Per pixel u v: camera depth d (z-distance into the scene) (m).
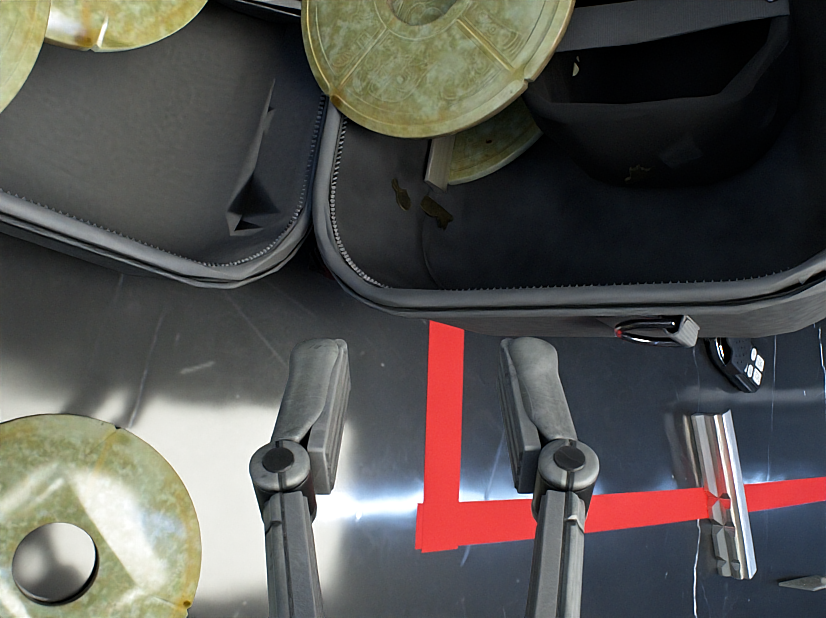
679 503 0.525
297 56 0.321
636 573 0.485
